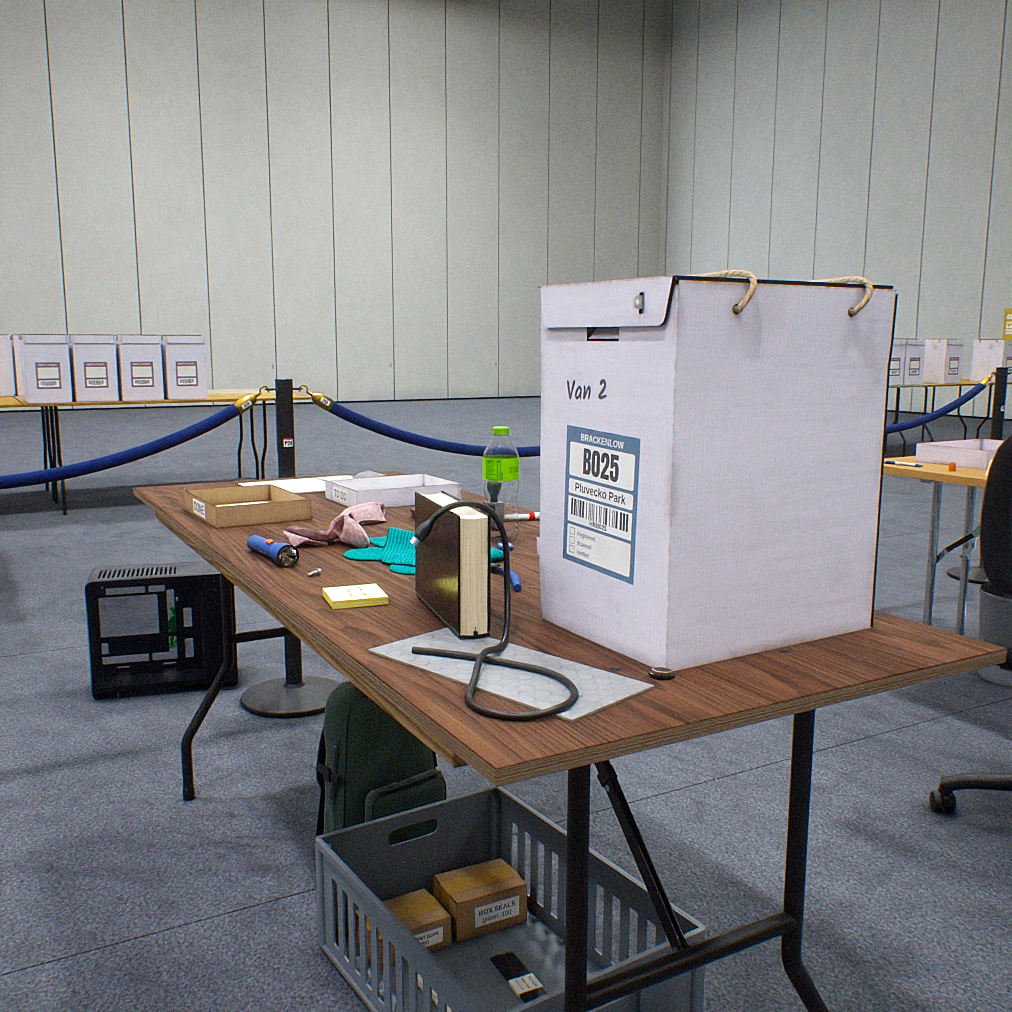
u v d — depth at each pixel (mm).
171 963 1797
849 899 2010
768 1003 1694
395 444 10770
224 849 2200
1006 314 3480
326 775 2092
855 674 1072
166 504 2162
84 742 2781
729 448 1074
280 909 1969
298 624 1297
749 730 2882
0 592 4424
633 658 1121
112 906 1977
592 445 1153
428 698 996
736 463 1083
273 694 3060
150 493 2316
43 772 2587
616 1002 1452
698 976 1536
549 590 1260
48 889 2037
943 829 2300
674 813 2374
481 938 1852
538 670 1058
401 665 1096
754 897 2016
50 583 4590
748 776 2577
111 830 2283
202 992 1717
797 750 1215
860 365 1165
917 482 7986
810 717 1205
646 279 1039
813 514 1158
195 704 3073
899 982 1750
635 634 1114
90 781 2536
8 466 8802
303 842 2231
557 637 1202
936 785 2529
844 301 1133
